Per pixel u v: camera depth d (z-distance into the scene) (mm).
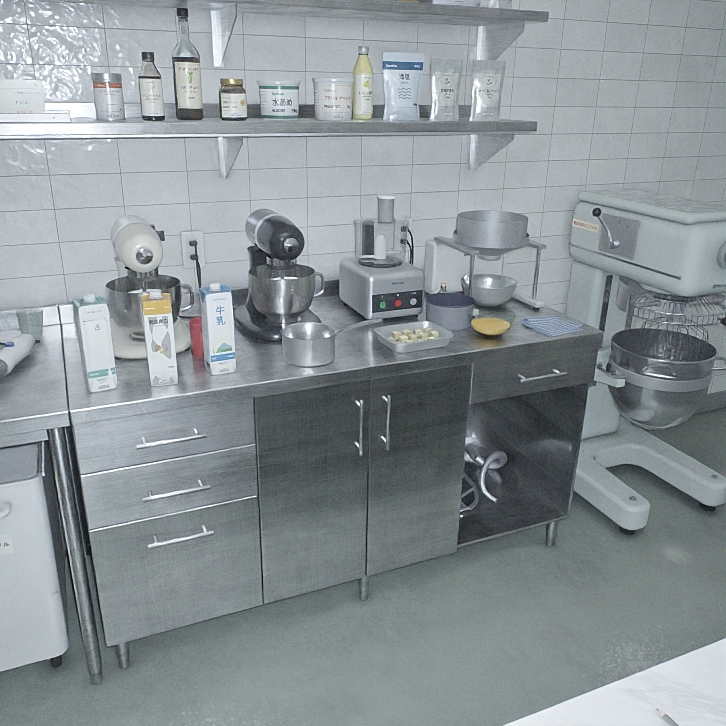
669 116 2896
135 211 2183
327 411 1912
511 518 2475
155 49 2049
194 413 1755
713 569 2454
